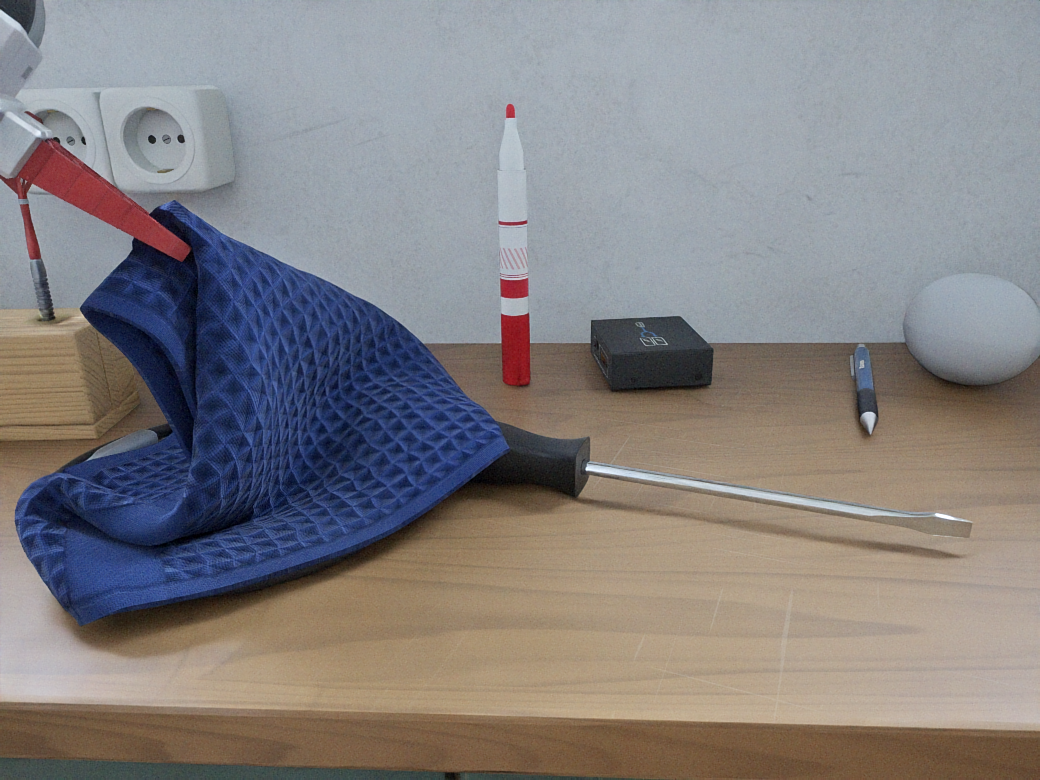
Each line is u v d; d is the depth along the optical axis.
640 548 0.320
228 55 0.526
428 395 0.372
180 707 0.246
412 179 0.547
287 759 0.250
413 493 0.326
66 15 0.523
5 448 0.422
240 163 0.550
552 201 0.546
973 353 0.443
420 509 0.319
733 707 0.239
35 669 0.261
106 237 0.574
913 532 0.327
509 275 0.467
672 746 0.238
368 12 0.511
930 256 0.544
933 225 0.536
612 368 0.469
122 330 0.284
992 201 0.529
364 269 0.571
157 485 0.372
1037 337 0.433
